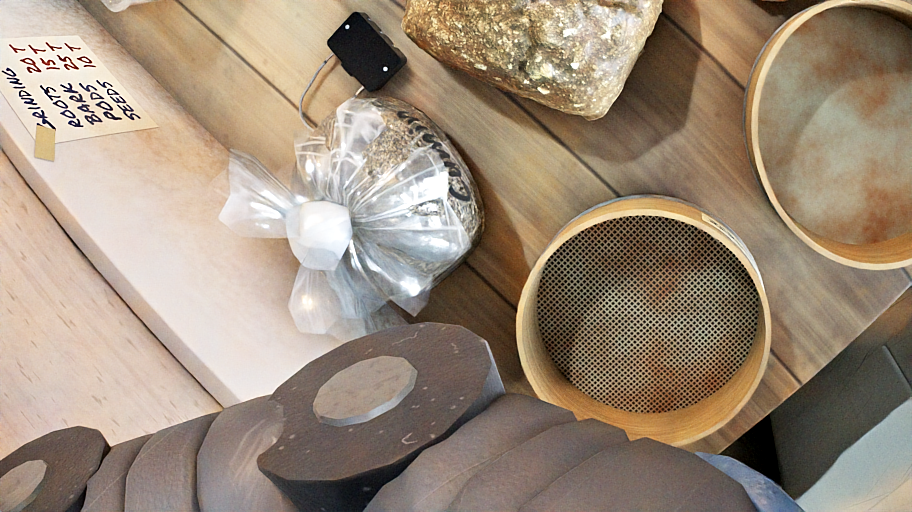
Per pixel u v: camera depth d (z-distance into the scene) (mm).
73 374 341
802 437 730
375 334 59
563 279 504
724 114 429
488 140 495
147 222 442
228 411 55
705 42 418
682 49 425
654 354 497
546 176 488
